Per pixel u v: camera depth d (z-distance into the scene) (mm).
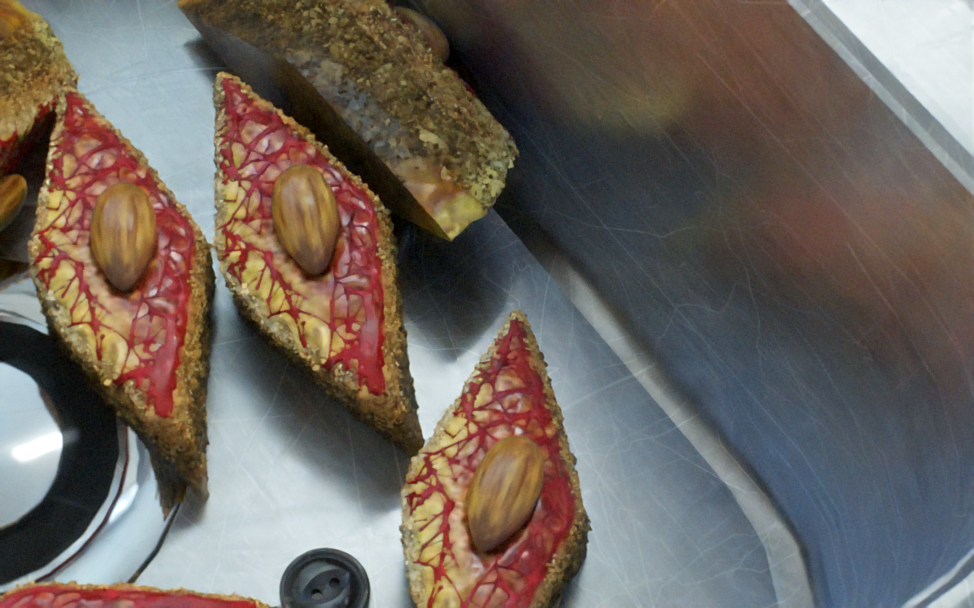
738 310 462
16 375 489
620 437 491
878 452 439
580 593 473
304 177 476
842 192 413
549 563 448
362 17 498
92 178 485
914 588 410
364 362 464
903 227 402
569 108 481
